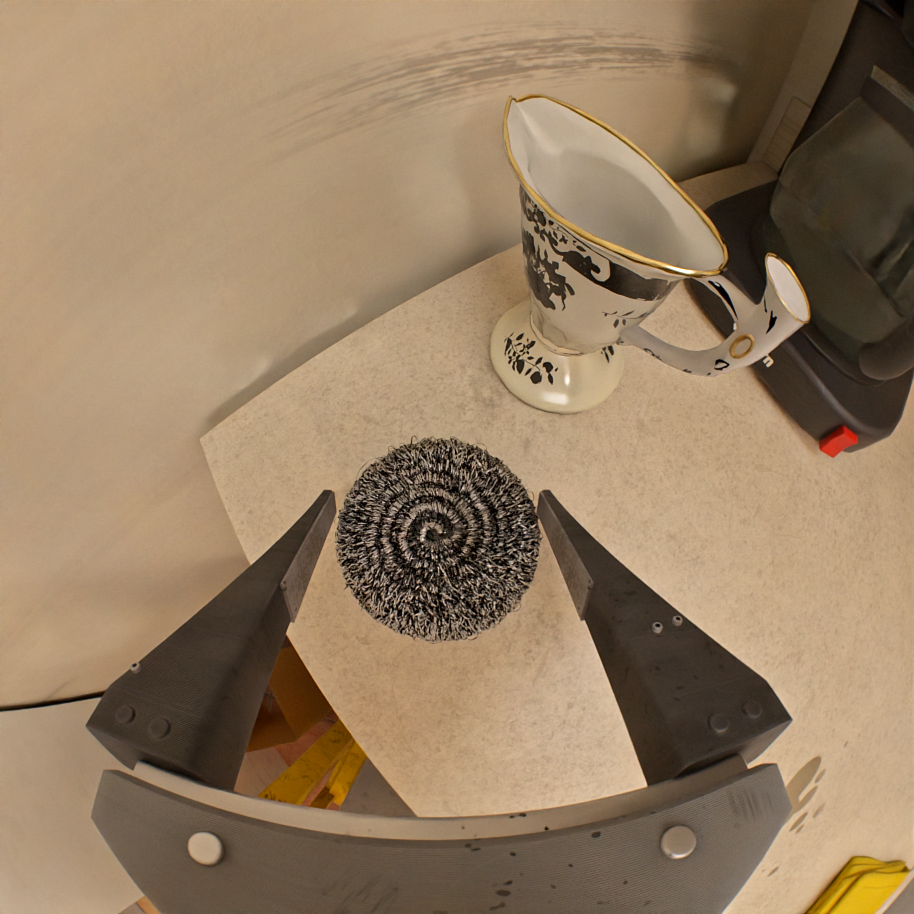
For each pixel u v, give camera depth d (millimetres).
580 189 125
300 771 332
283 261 160
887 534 147
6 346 83
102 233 89
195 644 68
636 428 180
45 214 65
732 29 112
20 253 66
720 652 67
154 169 86
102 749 389
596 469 175
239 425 192
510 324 187
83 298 102
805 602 145
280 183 125
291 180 127
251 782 690
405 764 138
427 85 117
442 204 186
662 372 188
